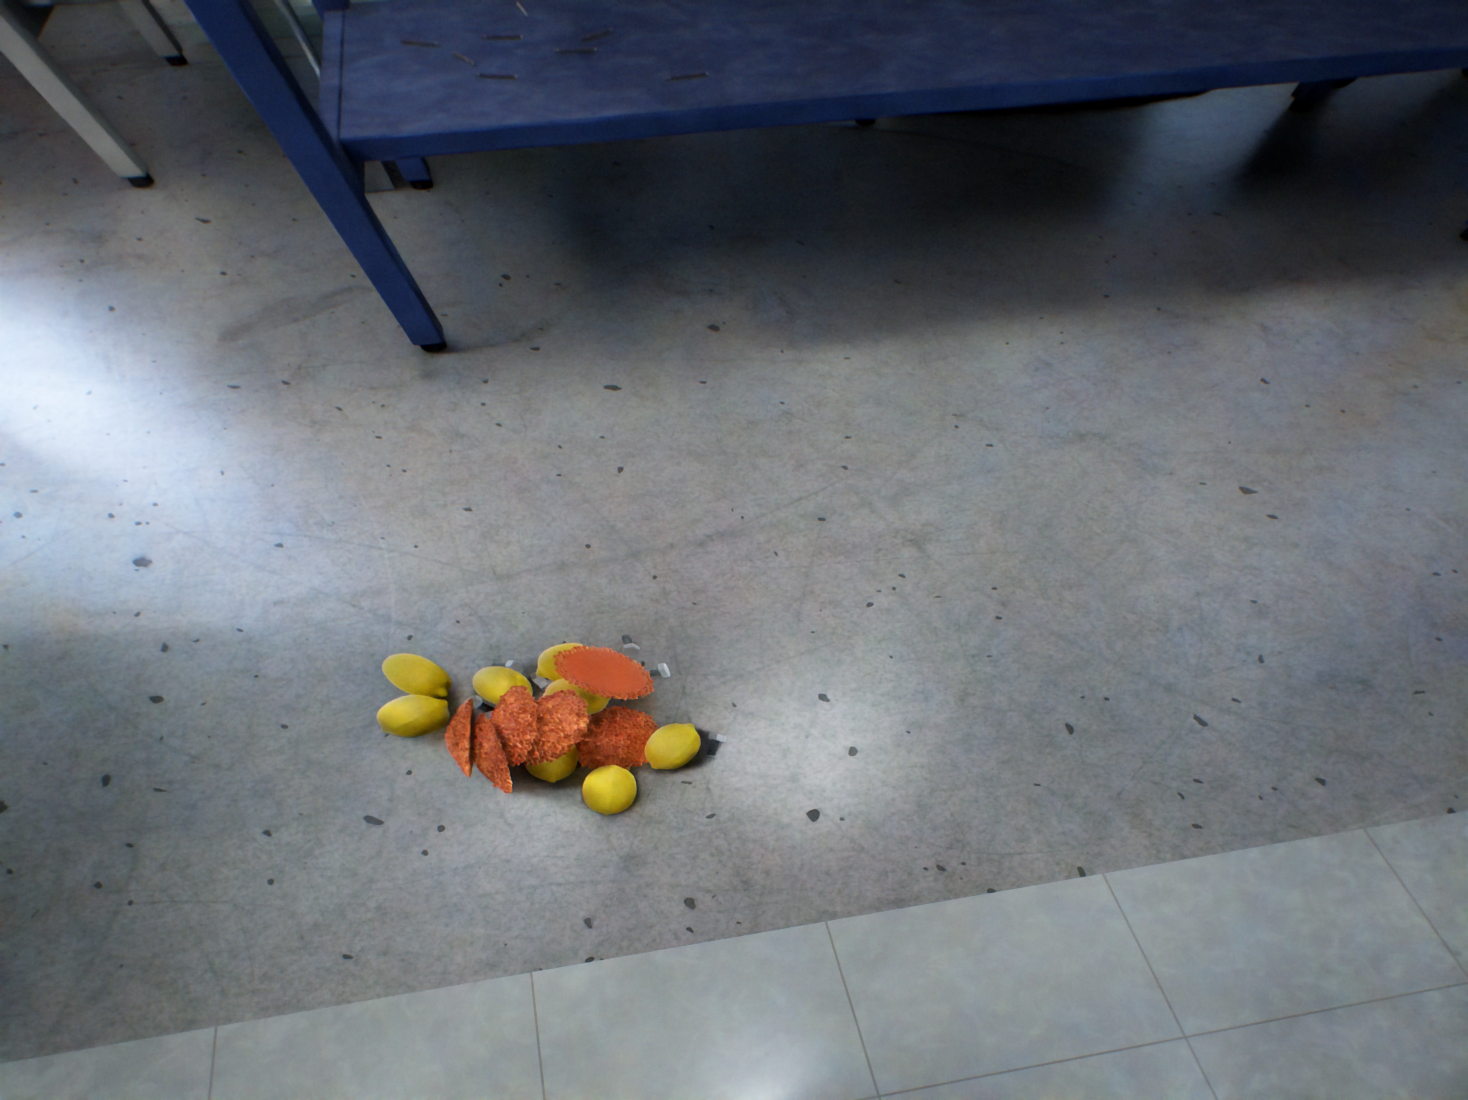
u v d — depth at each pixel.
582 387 0.656
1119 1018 0.397
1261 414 0.635
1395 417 0.633
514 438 0.624
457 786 0.466
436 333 0.657
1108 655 0.513
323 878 0.437
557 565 0.555
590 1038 0.393
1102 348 0.681
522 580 0.548
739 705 0.494
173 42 0.961
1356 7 0.644
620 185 0.828
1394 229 0.778
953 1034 0.393
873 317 0.706
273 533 0.572
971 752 0.476
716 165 0.850
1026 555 0.558
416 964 0.412
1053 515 0.578
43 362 0.676
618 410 0.641
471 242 0.772
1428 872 0.436
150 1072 0.386
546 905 0.428
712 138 0.881
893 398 0.647
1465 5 0.645
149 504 0.588
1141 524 0.573
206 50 1.009
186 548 0.564
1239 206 0.802
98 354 0.682
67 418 0.638
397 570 0.553
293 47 1.013
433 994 0.404
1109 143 0.872
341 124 0.544
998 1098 0.378
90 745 0.481
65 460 0.613
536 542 0.566
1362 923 0.421
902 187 0.824
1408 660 0.510
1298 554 0.558
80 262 0.756
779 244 0.768
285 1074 0.385
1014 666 0.509
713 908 0.427
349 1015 0.399
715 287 0.731
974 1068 0.385
